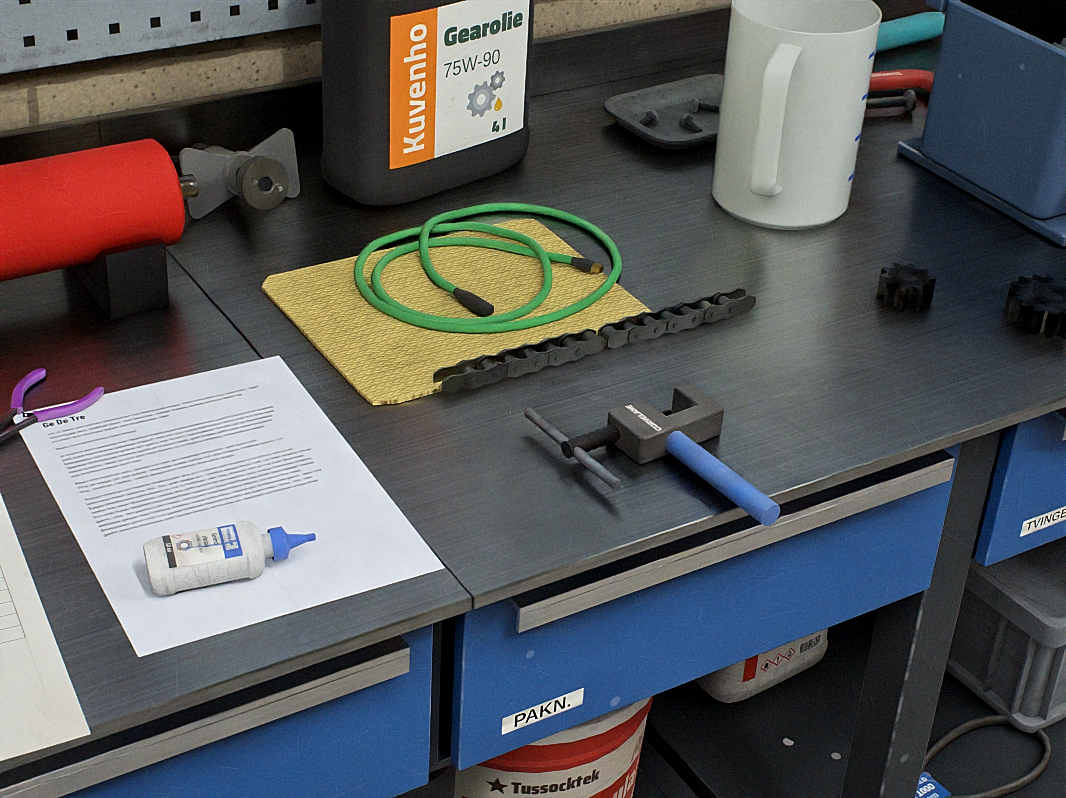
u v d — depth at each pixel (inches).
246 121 66.62
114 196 55.22
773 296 59.92
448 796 63.10
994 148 65.30
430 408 53.05
